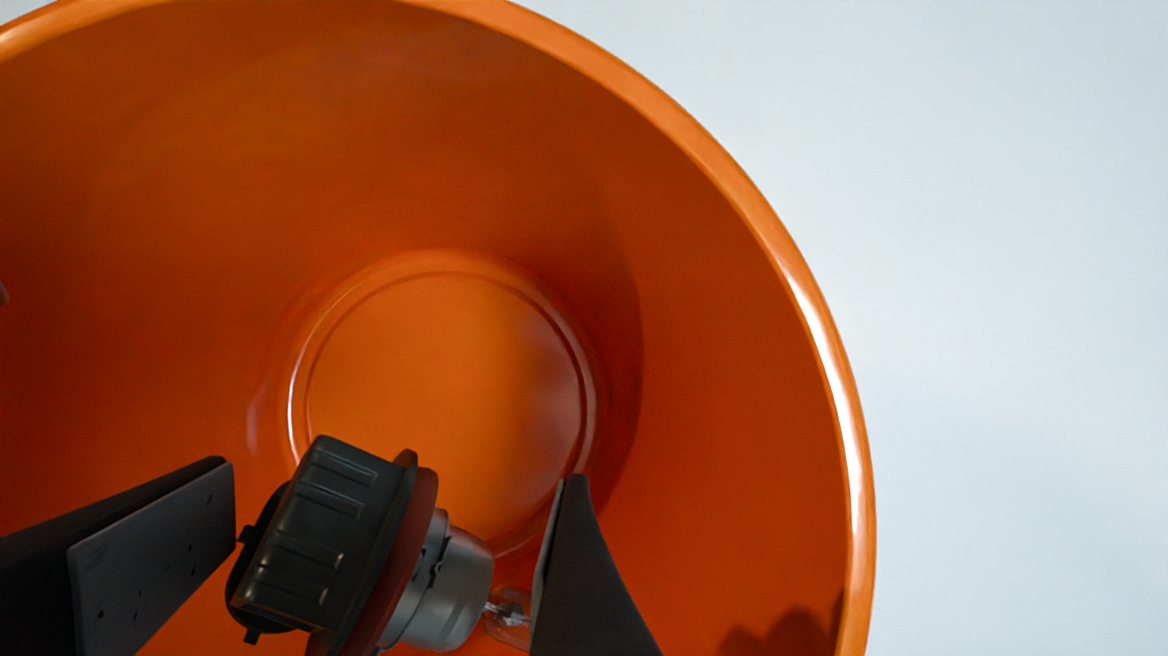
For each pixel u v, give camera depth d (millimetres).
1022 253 470
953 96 467
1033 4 471
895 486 465
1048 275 471
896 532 465
